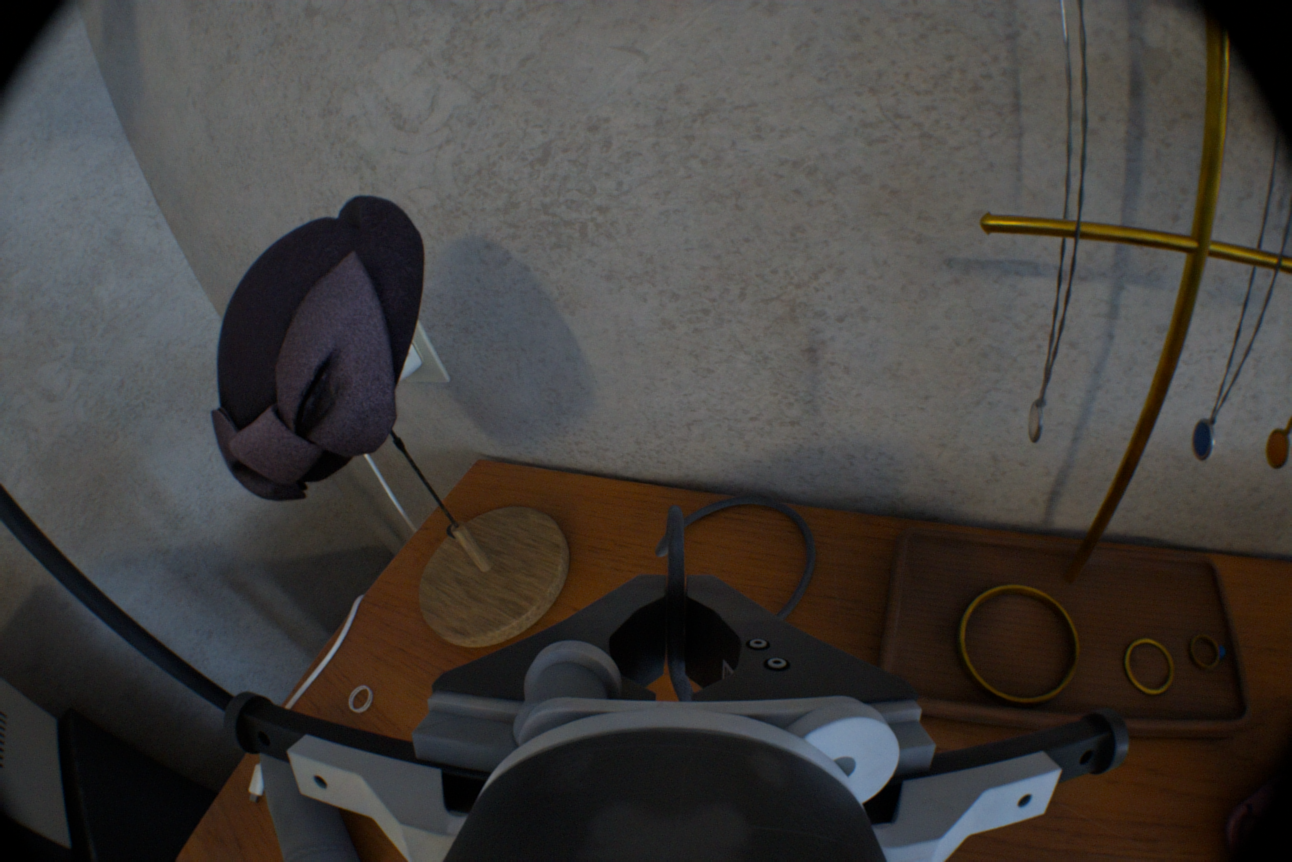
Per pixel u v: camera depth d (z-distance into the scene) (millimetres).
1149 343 155
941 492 279
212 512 651
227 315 179
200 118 327
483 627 299
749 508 333
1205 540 186
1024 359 200
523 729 60
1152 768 122
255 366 169
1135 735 135
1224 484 161
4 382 328
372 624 343
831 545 290
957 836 51
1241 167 82
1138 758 130
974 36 121
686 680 142
